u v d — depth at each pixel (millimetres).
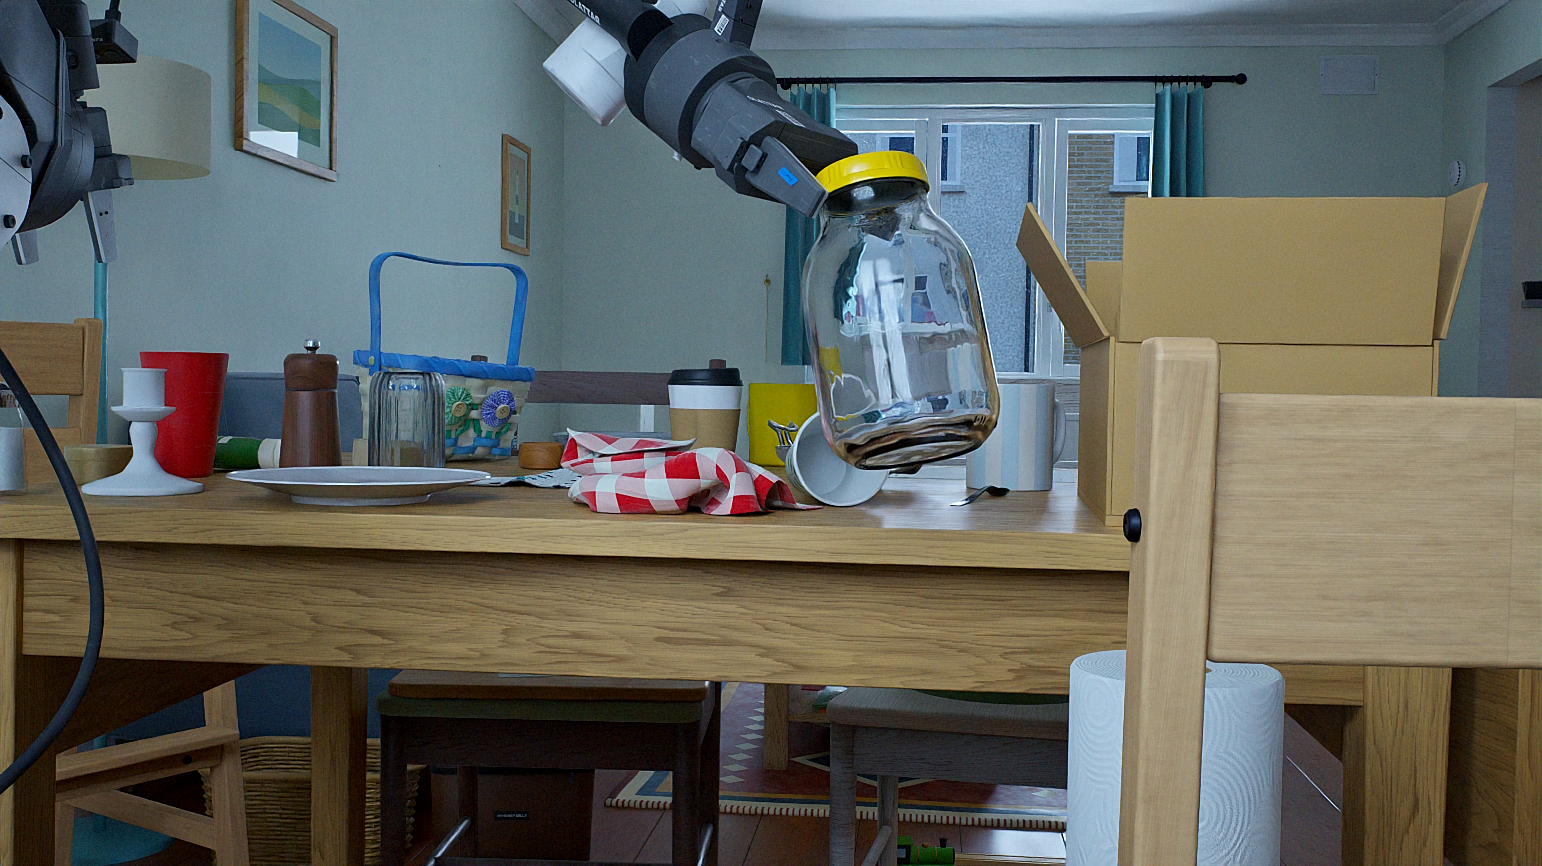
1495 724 997
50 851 1166
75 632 1117
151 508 1055
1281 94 6320
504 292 5765
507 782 2503
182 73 2539
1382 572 540
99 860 2525
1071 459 6374
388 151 4502
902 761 1832
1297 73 6310
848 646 1056
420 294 4812
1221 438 540
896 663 1052
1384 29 6211
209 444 1368
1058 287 1162
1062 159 6501
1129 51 6381
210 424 1365
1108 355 1041
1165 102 6255
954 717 1791
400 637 1090
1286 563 541
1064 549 988
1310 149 6314
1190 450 531
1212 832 826
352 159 4224
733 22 1018
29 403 853
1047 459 1384
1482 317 5782
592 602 1074
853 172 921
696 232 6600
